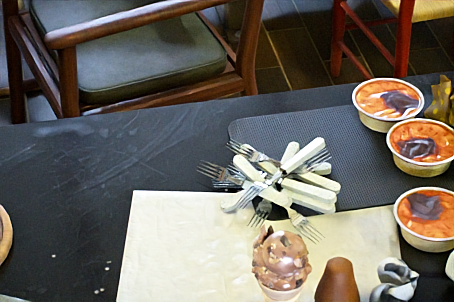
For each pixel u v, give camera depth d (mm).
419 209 1710
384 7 3965
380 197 1782
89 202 1780
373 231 1728
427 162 1788
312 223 1742
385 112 1889
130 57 2898
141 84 2845
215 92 2929
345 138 1896
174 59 2898
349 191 1793
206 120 1942
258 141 1890
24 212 1762
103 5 3087
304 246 1500
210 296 1623
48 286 1639
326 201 1711
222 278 1651
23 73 3659
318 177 1781
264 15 3926
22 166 1848
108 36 2970
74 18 3041
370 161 1850
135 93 2853
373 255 1688
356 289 1571
